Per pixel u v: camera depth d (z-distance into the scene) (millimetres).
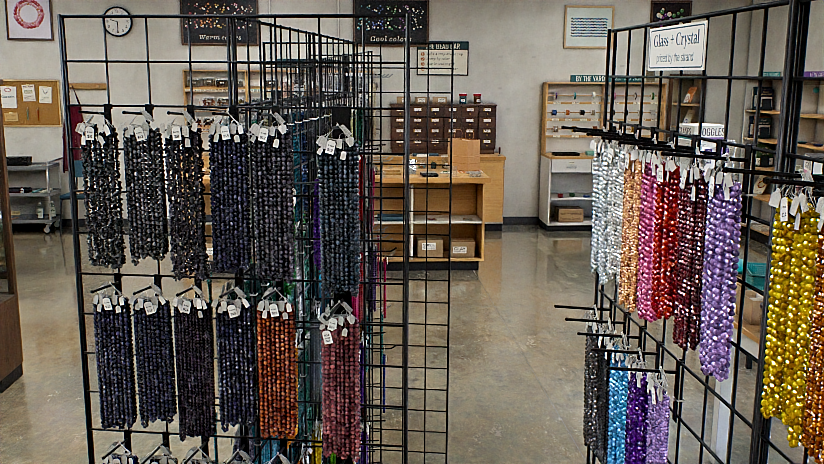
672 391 4895
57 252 8564
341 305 1458
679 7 9922
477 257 7898
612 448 1299
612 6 9865
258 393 1472
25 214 9844
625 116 1353
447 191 8091
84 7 9520
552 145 10137
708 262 946
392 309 6564
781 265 783
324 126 2260
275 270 1418
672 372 1117
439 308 6600
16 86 9623
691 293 994
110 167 1400
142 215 1424
